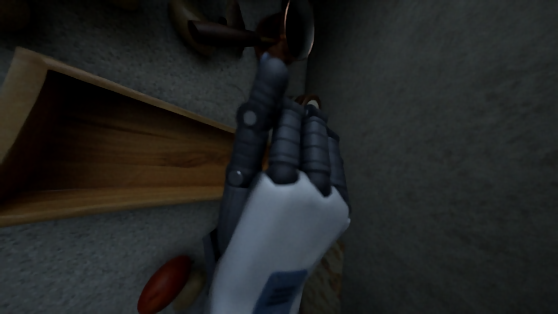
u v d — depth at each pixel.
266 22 0.252
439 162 0.245
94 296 0.251
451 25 0.217
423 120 0.245
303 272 0.104
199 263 0.339
